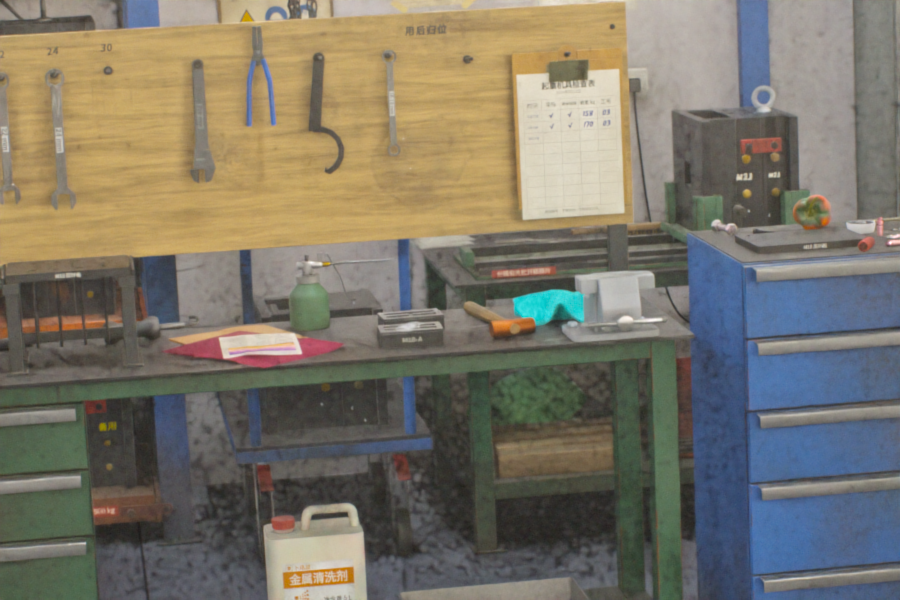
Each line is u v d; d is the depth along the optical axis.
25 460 4.712
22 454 4.710
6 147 4.958
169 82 5.014
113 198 5.037
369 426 6.324
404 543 6.328
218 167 5.057
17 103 4.976
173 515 6.587
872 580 4.949
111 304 6.580
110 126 5.010
